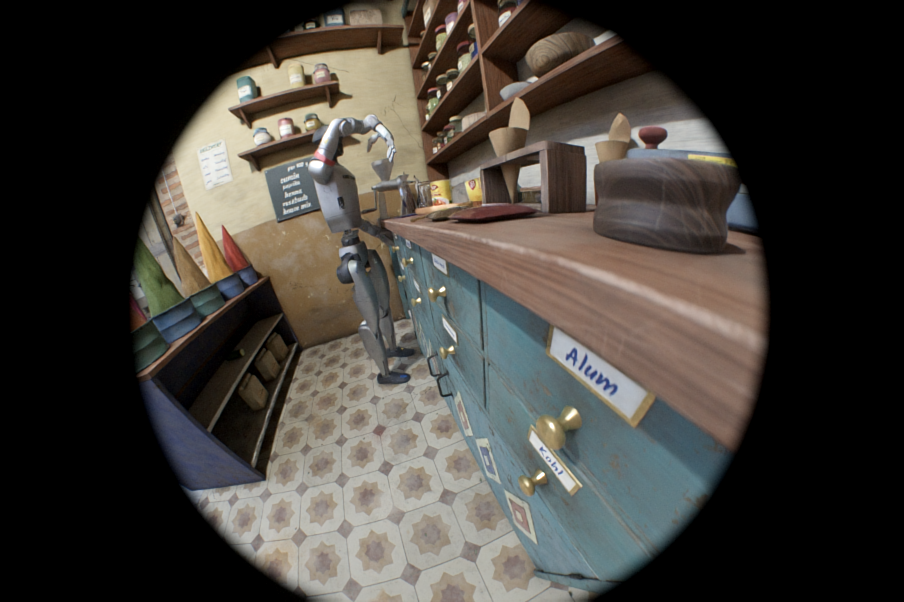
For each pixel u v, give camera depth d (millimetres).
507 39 397
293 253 1271
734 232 134
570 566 175
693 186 60
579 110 434
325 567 382
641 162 73
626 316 59
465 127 749
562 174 253
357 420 944
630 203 91
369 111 1056
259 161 930
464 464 713
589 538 133
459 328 381
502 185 428
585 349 117
